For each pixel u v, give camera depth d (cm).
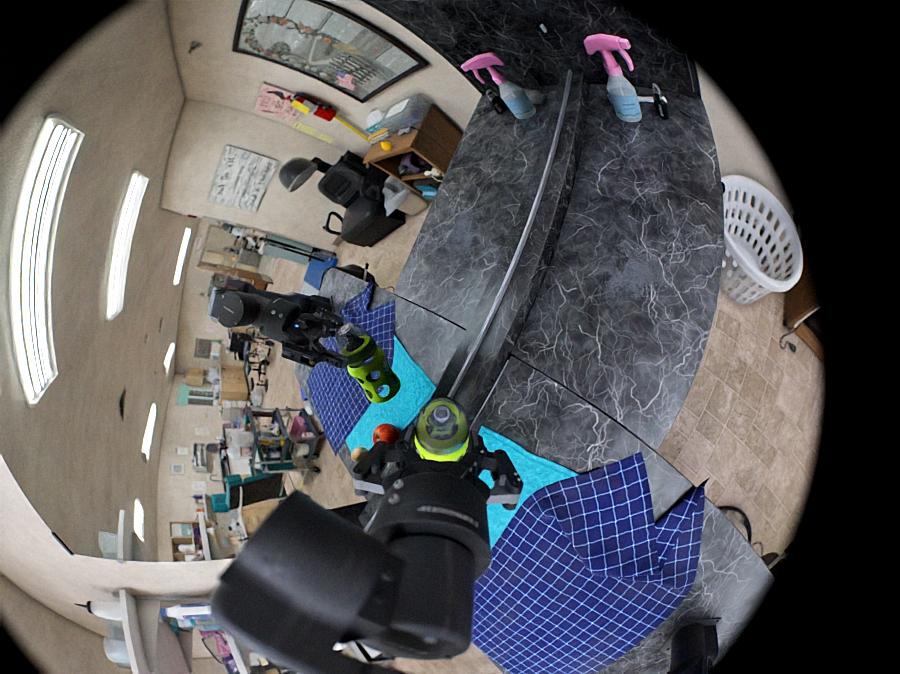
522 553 32.3
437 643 5.9
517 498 15.8
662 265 18.6
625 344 25.0
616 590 16.9
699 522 9.9
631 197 20.3
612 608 15.7
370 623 6.2
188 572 35.9
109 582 23.8
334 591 6.5
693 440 45.7
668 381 19.0
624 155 18.3
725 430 31.2
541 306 36.7
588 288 29.7
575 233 30.5
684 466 47.1
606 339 27.5
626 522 20.3
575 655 15.4
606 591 18.2
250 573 6.2
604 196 24.5
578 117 20.5
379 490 18.7
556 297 34.4
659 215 16.9
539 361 36.7
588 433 28.8
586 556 22.3
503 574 33.8
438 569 8.7
